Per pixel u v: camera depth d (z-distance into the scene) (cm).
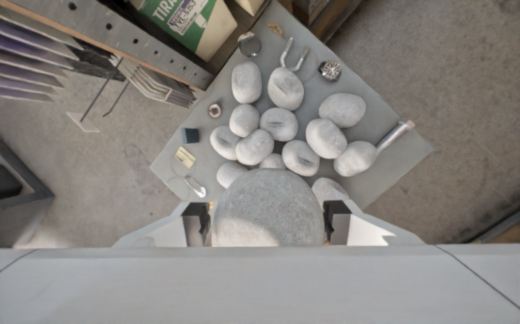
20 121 170.2
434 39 102.4
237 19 45.2
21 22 21.9
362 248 5.9
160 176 53.7
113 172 158.4
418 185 114.8
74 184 168.9
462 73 102.3
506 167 104.8
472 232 112.9
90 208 169.5
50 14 18.6
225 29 43.5
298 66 41.3
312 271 5.1
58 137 164.3
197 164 50.9
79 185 168.0
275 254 5.7
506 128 102.2
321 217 9.9
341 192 40.0
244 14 44.7
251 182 9.8
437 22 101.1
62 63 27.7
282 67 38.7
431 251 5.7
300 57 41.0
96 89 149.3
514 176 104.7
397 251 5.7
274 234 8.4
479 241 104.9
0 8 21.1
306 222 8.8
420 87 107.0
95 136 156.4
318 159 40.1
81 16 20.4
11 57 23.9
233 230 9.3
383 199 119.9
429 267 5.1
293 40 40.7
